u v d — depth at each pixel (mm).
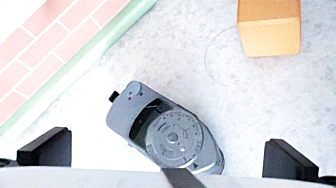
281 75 214
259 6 195
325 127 193
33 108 260
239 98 218
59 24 240
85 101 260
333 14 219
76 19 247
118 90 253
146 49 260
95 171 81
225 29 243
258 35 201
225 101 220
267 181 81
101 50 268
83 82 268
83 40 263
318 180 104
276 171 130
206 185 72
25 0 214
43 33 236
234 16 245
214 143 187
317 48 214
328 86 202
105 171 82
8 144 265
